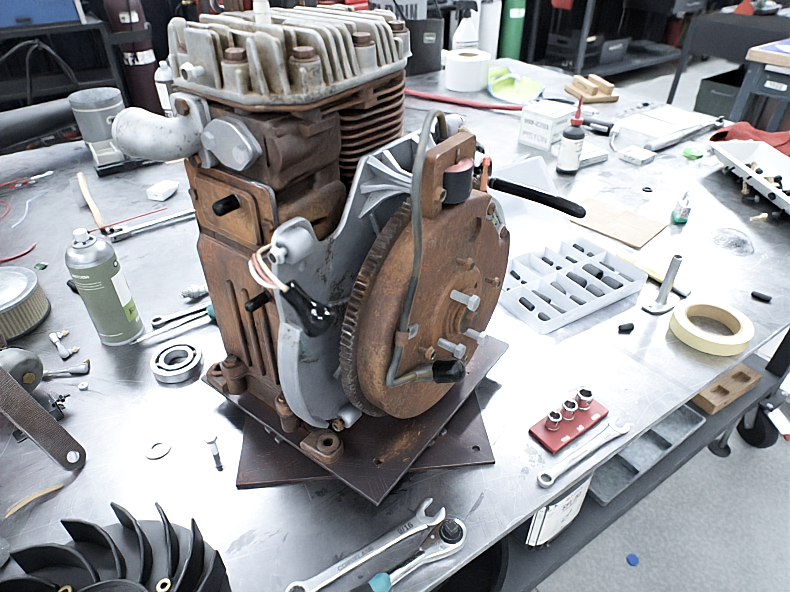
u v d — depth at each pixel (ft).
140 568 1.692
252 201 1.473
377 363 1.562
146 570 1.711
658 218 3.639
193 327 2.750
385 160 1.589
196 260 3.261
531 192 1.847
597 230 3.487
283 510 1.923
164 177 4.240
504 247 2.031
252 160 1.390
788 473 5.351
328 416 1.906
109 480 2.028
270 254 1.344
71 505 1.946
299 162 1.431
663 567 4.613
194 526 1.735
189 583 1.662
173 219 3.630
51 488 1.999
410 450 1.973
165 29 10.477
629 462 4.282
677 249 3.319
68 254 2.354
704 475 5.340
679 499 5.130
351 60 1.424
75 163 4.481
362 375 1.638
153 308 2.881
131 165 4.343
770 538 4.813
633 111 5.447
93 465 2.083
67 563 1.753
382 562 1.770
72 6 8.323
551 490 1.979
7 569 1.761
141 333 2.709
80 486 2.008
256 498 1.962
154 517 1.905
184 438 2.184
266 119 1.339
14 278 2.780
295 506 1.935
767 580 4.518
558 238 3.437
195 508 1.932
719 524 4.924
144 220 3.673
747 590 4.455
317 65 1.313
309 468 2.041
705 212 3.703
